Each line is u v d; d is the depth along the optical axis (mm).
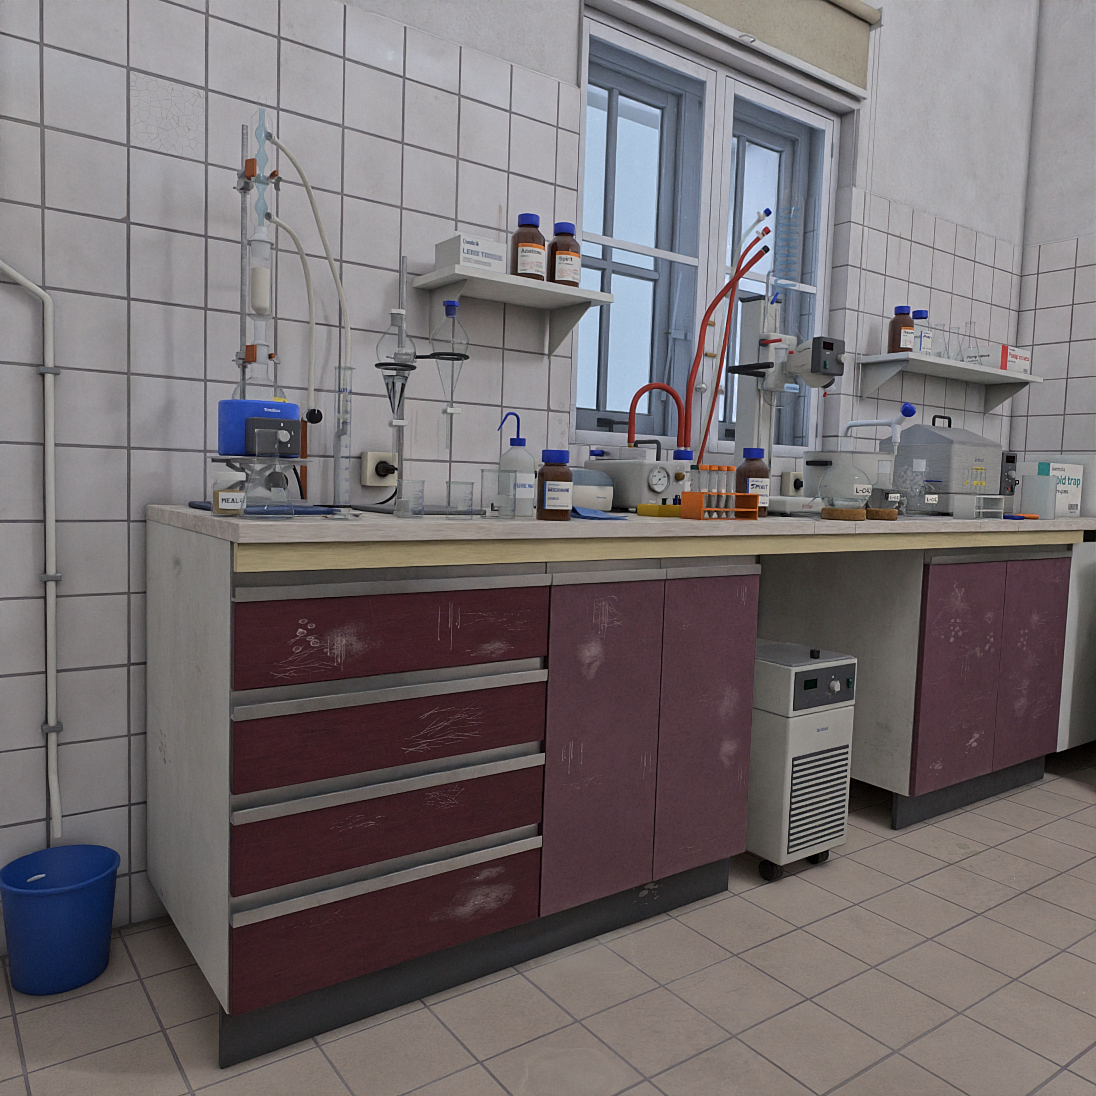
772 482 2990
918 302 3400
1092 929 2024
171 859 1709
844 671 2234
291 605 1410
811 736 2181
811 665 2160
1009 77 3662
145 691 1876
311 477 2051
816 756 2191
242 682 1374
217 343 1905
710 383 2878
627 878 1889
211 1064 1467
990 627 2695
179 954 1793
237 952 1404
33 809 1770
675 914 2029
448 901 1628
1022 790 2955
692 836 1996
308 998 1535
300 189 1983
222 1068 1455
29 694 1750
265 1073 1449
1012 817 2706
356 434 2107
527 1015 1629
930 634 2503
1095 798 2900
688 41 2666
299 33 1954
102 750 1836
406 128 2119
